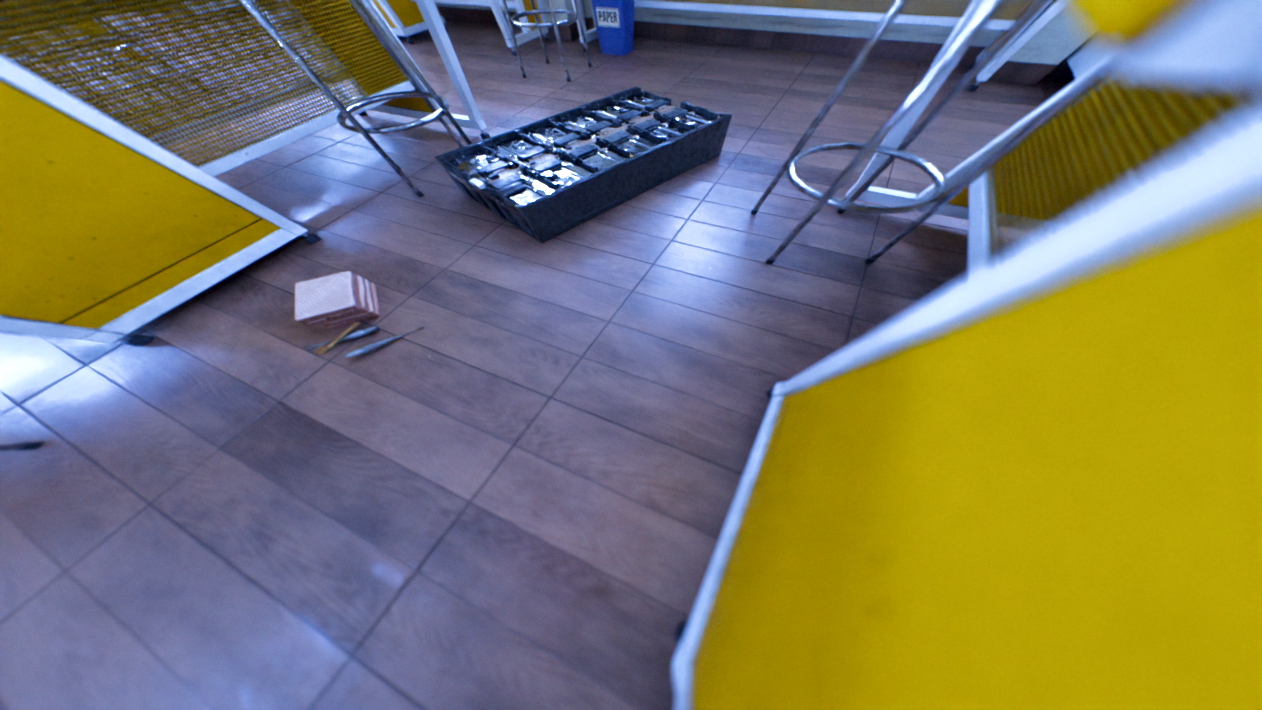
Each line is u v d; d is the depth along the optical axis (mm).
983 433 127
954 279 750
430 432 580
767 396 600
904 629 120
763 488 386
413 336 702
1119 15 100
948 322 180
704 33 1724
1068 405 101
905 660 114
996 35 1355
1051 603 83
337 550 482
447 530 494
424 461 552
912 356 203
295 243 895
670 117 964
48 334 589
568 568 462
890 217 884
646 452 550
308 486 535
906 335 213
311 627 434
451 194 1009
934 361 179
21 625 444
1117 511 79
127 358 692
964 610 103
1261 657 54
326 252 869
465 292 772
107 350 705
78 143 503
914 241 827
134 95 640
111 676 412
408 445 568
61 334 602
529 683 398
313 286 694
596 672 402
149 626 439
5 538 504
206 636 432
